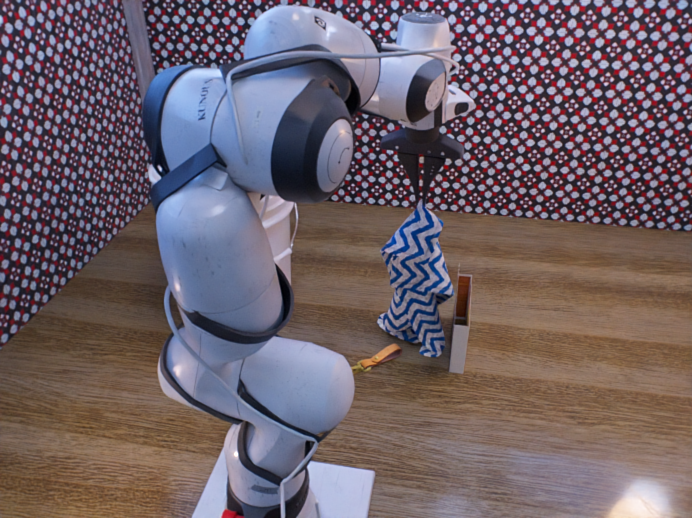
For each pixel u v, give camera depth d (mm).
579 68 1556
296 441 736
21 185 1339
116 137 1696
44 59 1371
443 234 1736
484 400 1184
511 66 1587
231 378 703
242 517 813
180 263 545
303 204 1902
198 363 664
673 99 1552
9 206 1309
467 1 1522
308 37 569
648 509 975
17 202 1332
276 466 772
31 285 1405
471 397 1191
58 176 1463
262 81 545
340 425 1133
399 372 1253
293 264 1607
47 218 1438
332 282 1534
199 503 978
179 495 1006
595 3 1467
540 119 1647
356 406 1174
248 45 590
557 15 1498
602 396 1190
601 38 1507
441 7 1541
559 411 1158
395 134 1067
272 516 816
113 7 1617
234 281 561
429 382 1228
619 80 1553
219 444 1097
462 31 1563
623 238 1710
